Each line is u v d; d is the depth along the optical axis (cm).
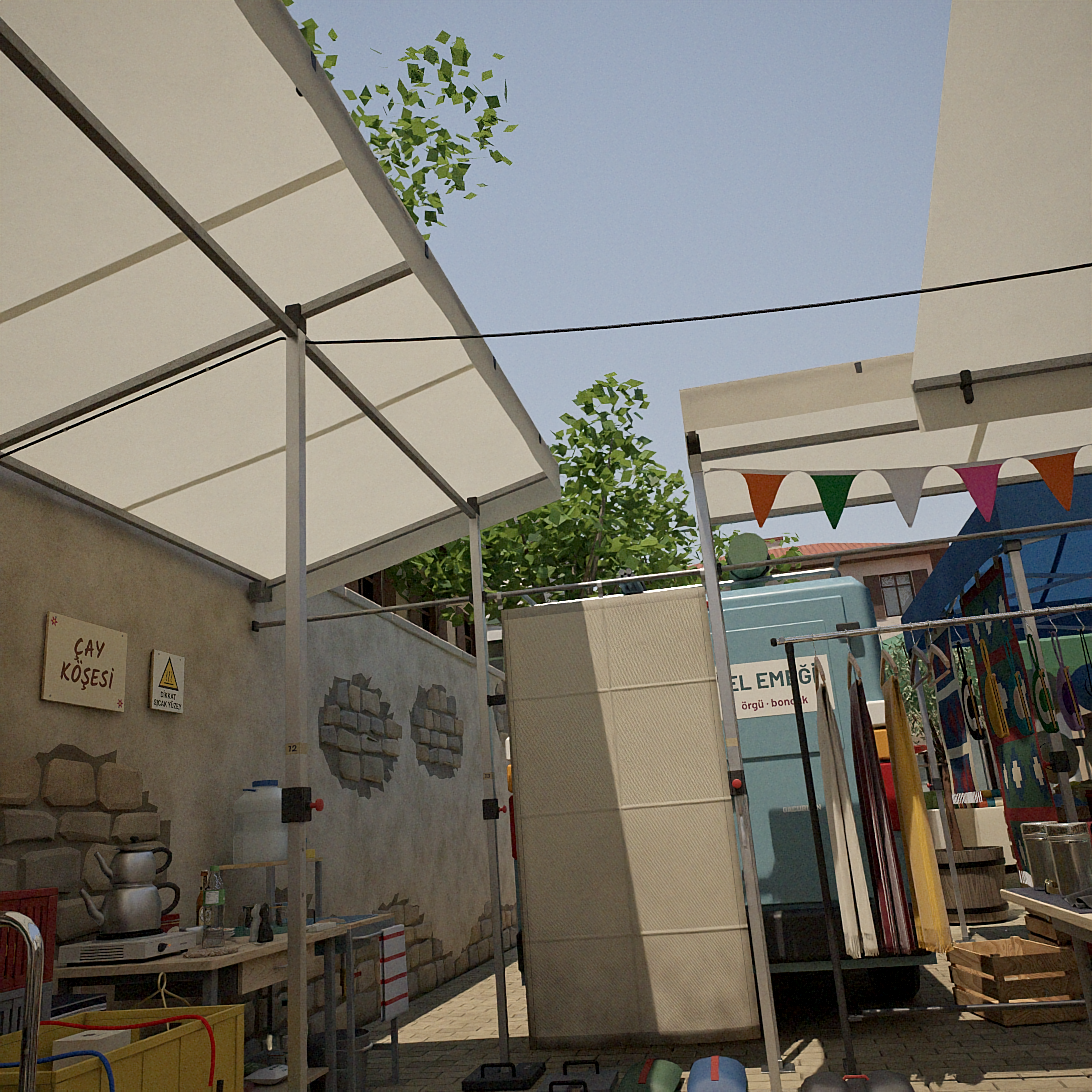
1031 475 383.9
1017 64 210.7
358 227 250.5
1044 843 188.1
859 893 320.7
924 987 481.4
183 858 361.9
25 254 222.2
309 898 457.6
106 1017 217.2
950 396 288.9
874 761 329.9
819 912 395.3
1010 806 476.4
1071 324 273.0
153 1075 180.0
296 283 262.9
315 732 488.0
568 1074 353.0
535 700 401.0
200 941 317.1
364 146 223.2
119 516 341.9
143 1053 177.8
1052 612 341.7
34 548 307.0
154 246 233.0
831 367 325.4
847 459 372.3
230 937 336.6
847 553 391.6
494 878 383.1
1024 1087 303.4
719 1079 316.9
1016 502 404.2
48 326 247.1
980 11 201.3
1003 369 284.2
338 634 531.0
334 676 518.8
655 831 378.4
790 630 430.1
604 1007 364.8
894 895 321.1
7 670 288.6
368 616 575.0
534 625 409.3
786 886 403.4
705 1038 355.3
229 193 225.7
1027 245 250.5
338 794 502.8
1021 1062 331.9
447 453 385.5
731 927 364.1
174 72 192.1
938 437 359.9
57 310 242.7
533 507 429.9
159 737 358.6
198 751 381.9
